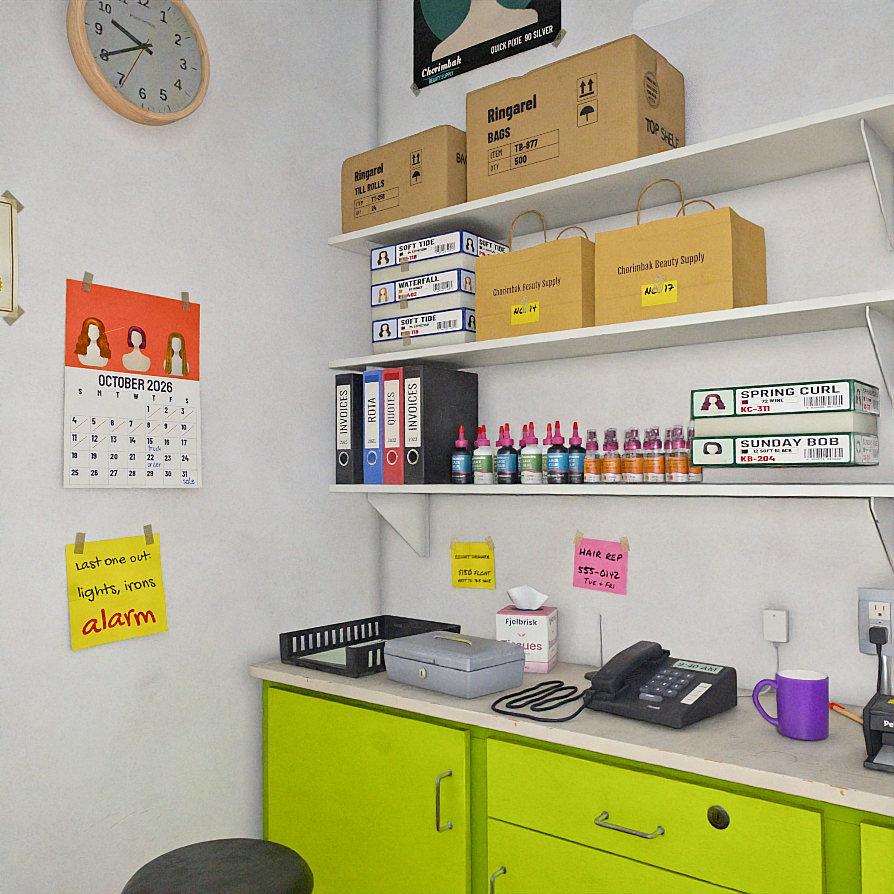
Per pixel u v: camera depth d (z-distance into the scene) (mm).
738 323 1523
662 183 1684
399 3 2311
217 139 1942
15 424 1578
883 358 1441
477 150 1840
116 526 1726
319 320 2167
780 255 1670
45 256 1629
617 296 1651
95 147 1714
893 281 1544
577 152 1686
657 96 1680
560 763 1455
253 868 1555
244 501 1972
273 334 2051
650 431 1719
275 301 2059
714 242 1532
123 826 1720
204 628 1879
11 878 1550
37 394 1610
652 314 1603
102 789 1688
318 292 2167
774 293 1675
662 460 1624
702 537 1756
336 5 2244
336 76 2237
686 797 1315
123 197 1758
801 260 1645
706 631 1746
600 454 1905
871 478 1560
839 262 1602
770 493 1433
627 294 1637
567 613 1949
